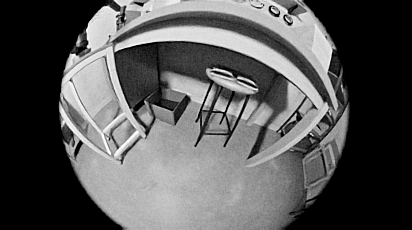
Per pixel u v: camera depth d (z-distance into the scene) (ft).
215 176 1.716
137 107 2.703
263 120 3.289
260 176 1.685
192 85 3.397
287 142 0.964
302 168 1.430
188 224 0.531
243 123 3.372
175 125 2.708
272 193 1.092
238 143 2.602
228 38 0.530
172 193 1.179
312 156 1.256
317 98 0.368
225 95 3.214
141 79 2.456
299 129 0.771
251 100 2.953
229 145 2.505
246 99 1.382
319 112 0.382
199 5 0.279
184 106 3.083
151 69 2.741
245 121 3.488
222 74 1.202
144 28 0.560
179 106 2.554
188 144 2.309
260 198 1.076
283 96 2.295
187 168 1.777
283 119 2.827
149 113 2.651
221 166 1.952
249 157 2.224
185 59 2.759
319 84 0.280
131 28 0.431
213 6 0.272
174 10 0.321
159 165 1.641
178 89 3.753
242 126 3.231
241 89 1.017
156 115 2.581
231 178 1.690
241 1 0.829
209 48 2.292
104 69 1.519
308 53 0.177
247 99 1.369
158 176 1.415
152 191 1.052
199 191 1.354
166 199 1.007
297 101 2.064
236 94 3.031
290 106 2.347
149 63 2.492
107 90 2.279
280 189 1.103
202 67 2.794
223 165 1.980
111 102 2.582
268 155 1.338
